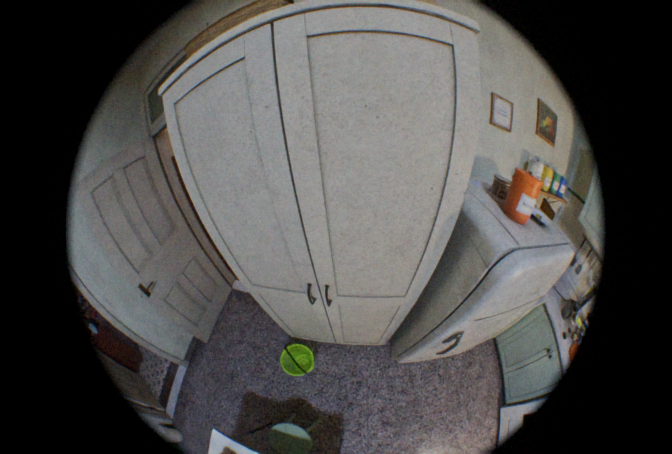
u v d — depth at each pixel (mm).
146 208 725
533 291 246
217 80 219
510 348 645
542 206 496
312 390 972
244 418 645
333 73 225
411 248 476
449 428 422
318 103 269
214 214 491
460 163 289
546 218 268
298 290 714
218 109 271
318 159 340
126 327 388
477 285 335
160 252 876
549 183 371
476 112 205
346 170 357
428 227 420
